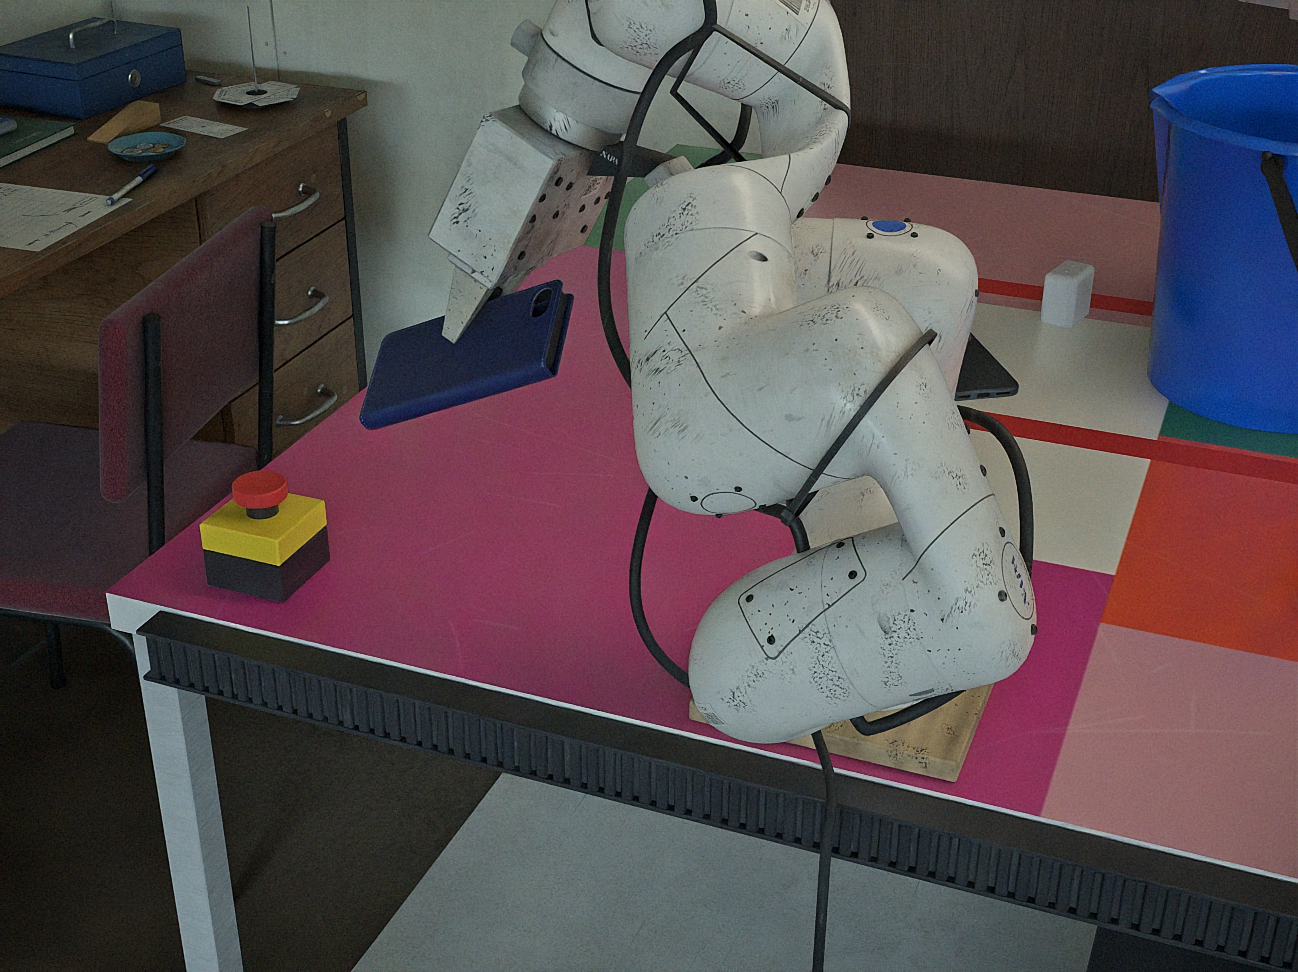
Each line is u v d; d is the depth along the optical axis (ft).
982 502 2.601
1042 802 3.576
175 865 4.706
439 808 7.832
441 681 3.970
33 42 8.992
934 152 8.888
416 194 10.081
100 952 7.024
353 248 9.578
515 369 3.490
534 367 3.469
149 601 4.250
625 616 4.196
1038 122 8.625
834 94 3.053
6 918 7.197
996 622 2.559
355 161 10.136
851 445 2.519
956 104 8.737
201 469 7.512
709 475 2.619
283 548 4.192
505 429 5.086
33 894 7.326
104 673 8.766
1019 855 3.487
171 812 4.614
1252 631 4.144
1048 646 4.085
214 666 4.117
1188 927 3.398
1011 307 5.915
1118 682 3.956
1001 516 2.667
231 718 8.432
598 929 6.072
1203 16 8.124
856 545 2.689
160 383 6.294
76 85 8.668
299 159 8.898
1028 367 5.481
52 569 6.773
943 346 3.408
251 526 4.220
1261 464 4.901
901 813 3.559
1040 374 5.434
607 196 3.685
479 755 3.917
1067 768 3.676
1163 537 4.538
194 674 4.150
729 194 2.767
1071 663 4.023
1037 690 3.927
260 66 10.089
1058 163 8.678
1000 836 3.496
